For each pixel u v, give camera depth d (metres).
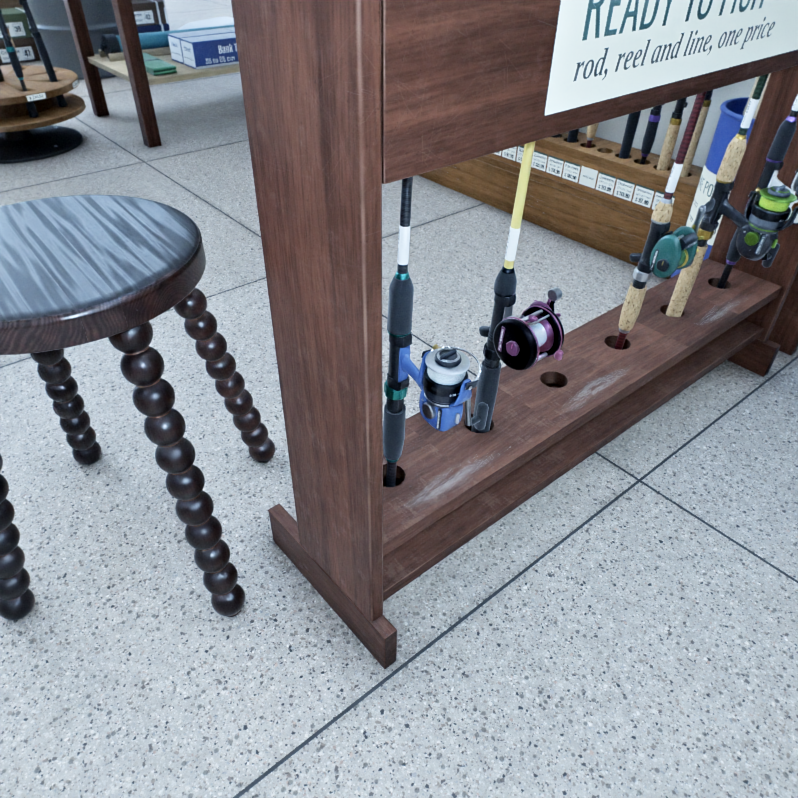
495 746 0.743
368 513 0.664
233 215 1.916
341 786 0.708
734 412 1.221
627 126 1.604
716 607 0.889
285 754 0.733
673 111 1.595
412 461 0.833
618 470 1.096
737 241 0.990
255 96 0.512
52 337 0.610
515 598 0.897
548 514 1.017
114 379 1.280
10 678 0.800
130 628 0.854
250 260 1.689
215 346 0.917
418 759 0.731
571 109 0.556
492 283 1.606
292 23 0.439
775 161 1.056
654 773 0.722
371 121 0.430
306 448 0.722
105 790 0.703
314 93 0.451
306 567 0.894
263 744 0.741
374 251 0.489
